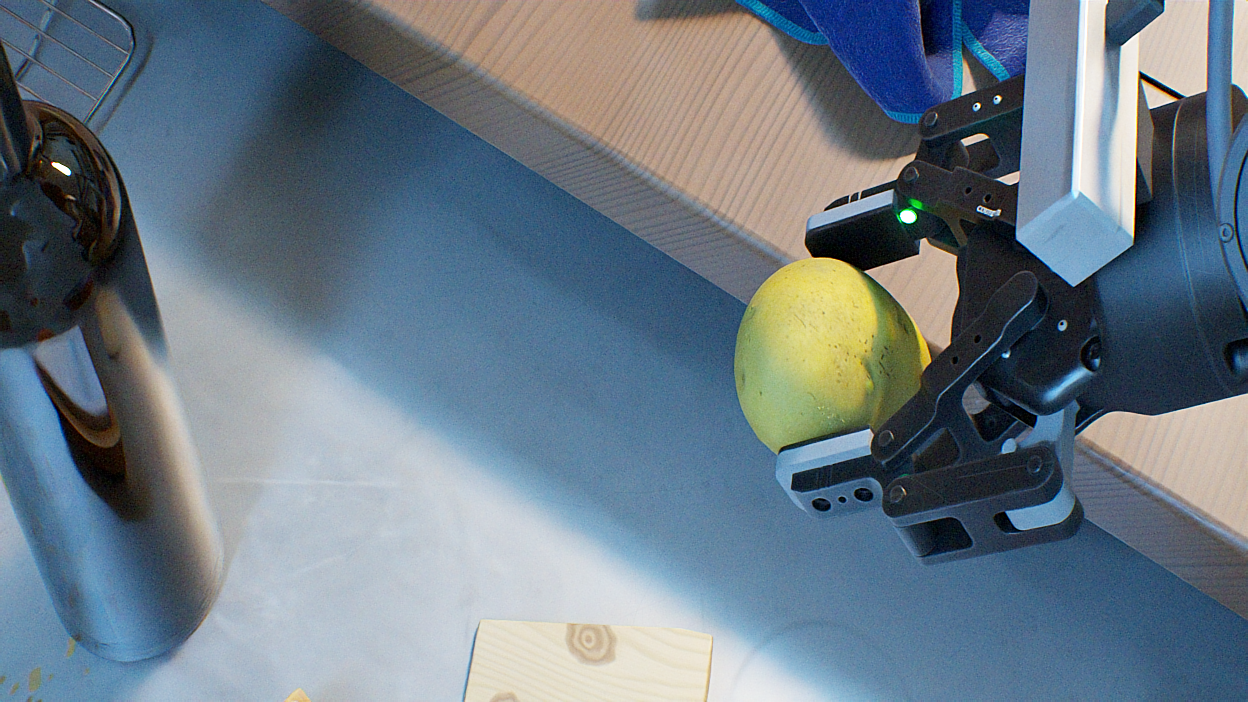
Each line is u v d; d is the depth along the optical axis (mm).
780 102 839
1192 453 766
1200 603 828
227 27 963
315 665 819
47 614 830
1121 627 823
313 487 855
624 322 889
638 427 866
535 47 853
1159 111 605
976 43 848
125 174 926
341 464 860
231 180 924
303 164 928
